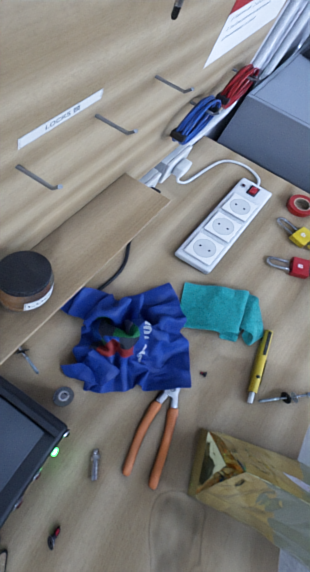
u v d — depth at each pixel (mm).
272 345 887
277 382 840
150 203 738
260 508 625
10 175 421
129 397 765
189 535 689
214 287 917
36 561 652
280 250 1041
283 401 819
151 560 672
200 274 955
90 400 749
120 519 679
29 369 758
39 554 654
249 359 858
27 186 471
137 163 792
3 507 631
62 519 668
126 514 682
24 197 486
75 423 723
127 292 892
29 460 654
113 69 437
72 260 643
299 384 846
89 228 683
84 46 363
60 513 670
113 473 699
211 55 680
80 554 660
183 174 1014
